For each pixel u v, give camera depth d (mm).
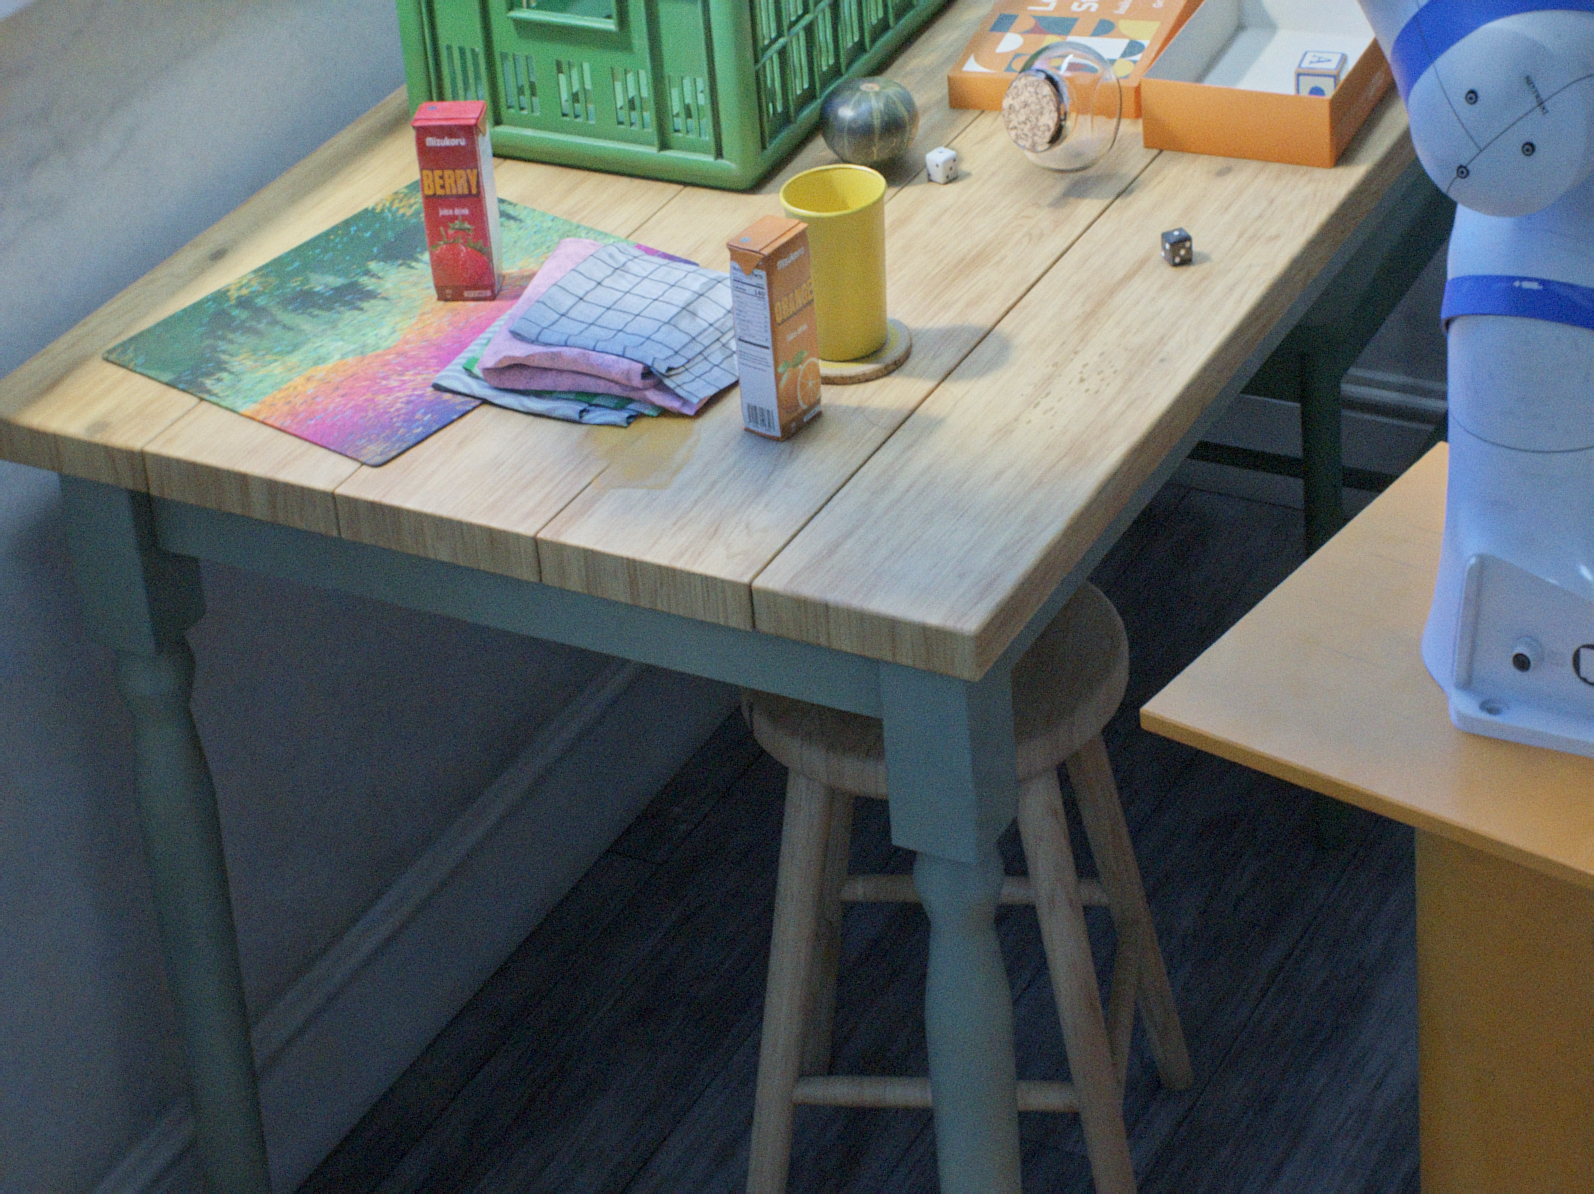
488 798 3277
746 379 2429
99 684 2796
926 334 2543
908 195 2729
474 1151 3109
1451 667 2127
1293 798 3433
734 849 3440
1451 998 2217
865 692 2364
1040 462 2382
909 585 2270
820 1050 3128
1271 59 2868
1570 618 2076
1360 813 3405
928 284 2606
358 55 2973
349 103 2972
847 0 2861
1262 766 2110
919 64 2925
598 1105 3145
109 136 2719
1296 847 3369
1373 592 2238
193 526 2602
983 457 2394
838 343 2497
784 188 2492
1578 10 1931
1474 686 2123
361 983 3127
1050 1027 3181
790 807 2755
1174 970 3233
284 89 2895
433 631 3181
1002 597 2250
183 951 2761
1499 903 2163
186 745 2705
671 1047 3202
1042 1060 3145
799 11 2793
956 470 2383
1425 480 2344
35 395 2578
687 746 3562
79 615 2764
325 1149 3114
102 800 2818
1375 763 2088
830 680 2375
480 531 2382
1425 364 3745
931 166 2738
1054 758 2695
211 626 2906
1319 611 2226
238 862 2981
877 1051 3173
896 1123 3092
